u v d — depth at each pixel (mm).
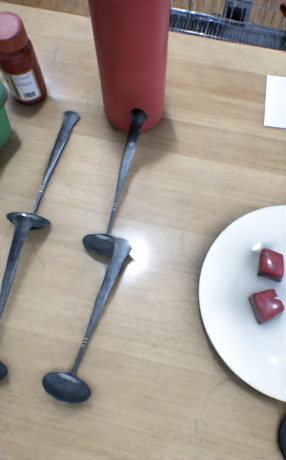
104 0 324
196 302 420
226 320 400
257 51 535
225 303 407
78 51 533
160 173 471
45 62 527
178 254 437
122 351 402
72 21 551
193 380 393
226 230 426
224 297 409
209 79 519
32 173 471
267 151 482
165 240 443
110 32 351
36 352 402
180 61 529
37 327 410
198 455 371
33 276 428
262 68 525
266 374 381
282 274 397
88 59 529
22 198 459
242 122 496
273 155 481
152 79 410
